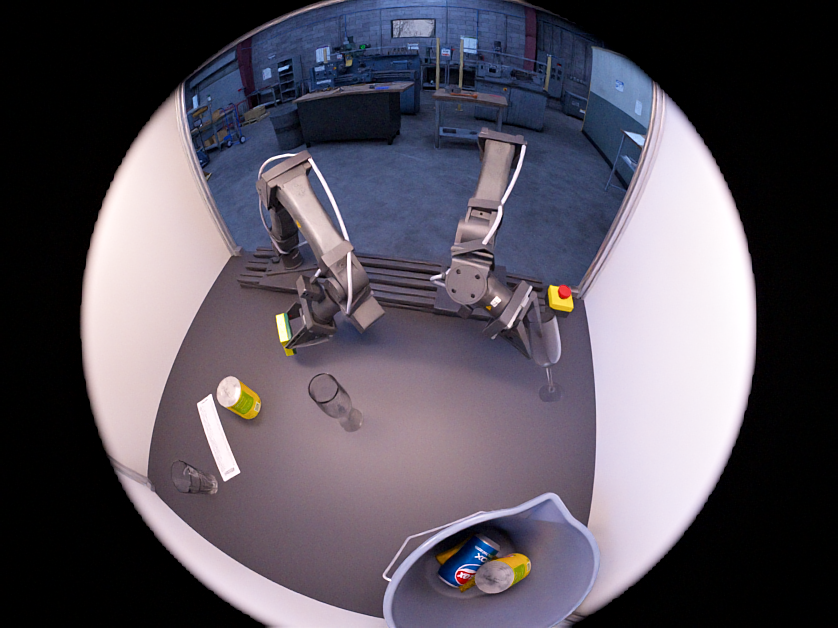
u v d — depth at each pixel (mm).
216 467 533
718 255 221
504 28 3695
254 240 2365
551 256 2203
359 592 395
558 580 276
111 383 371
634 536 272
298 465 563
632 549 249
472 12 3354
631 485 371
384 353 720
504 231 2355
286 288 781
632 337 514
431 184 2764
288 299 814
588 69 3945
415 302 756
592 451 565
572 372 682
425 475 561
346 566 435
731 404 158
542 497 298
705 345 263
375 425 622
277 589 341
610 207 2742
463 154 3215
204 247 776
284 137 3367
